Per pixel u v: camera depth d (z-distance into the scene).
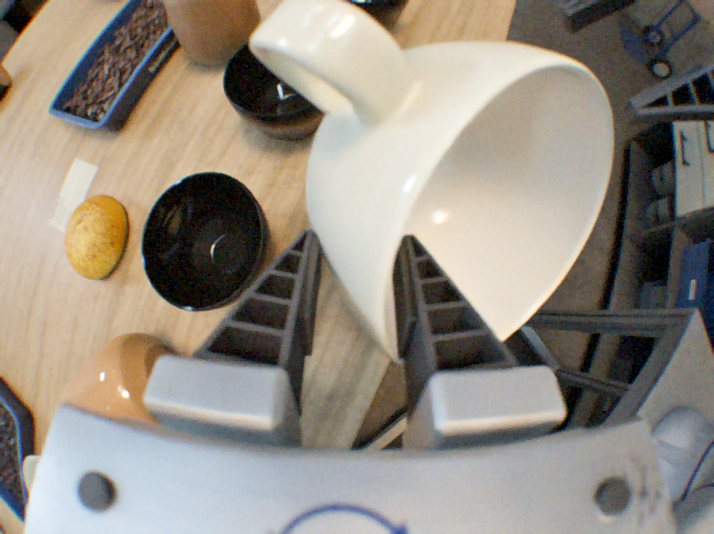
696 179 0.718
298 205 0.246
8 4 0.376
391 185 0.060
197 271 0.224
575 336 1.198
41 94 0.253
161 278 0.188
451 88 0.056
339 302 0.240
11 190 0.238
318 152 0.088
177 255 0.212
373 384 0.234
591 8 0.060
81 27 0.267
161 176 0.245
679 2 0.900
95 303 0.231
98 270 0.214
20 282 0.228
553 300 1.211
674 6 0.967
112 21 0.229
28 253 0.232
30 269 0.230
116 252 0.222
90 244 0.203
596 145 0.095
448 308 0.073
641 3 1.266
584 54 1.381
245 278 0.226
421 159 0.056
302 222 0.245
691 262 0.760
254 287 0.074
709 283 0.804
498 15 0.279
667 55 1.432
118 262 0.236
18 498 0.178
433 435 0.050
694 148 0.732
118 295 0.233
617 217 1.266
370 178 0.065
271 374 0.052
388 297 0.134
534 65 0.052
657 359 0.370
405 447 0.070
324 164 0.083
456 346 0.068
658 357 0.371
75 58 0.260
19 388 0.214
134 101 0.245
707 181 0.658
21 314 0.224
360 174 0.067
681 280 0.797
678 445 0.268
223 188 0.202
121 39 0.238
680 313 0.383
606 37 1.423
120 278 0.235
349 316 0.239
